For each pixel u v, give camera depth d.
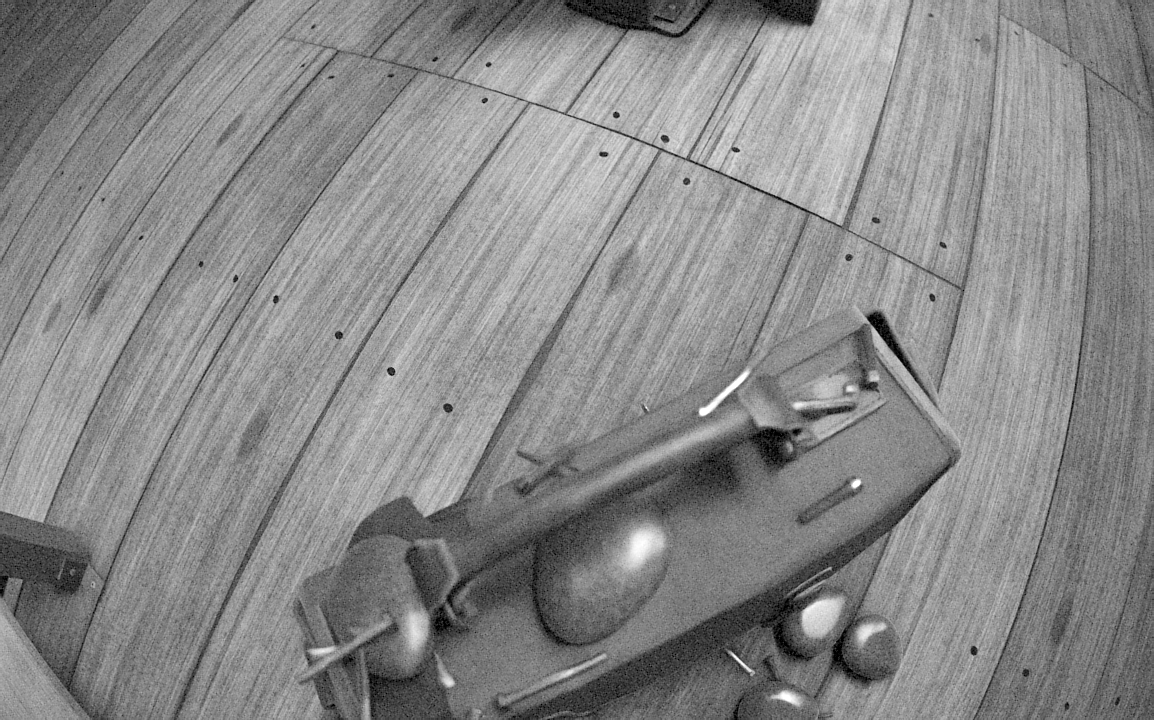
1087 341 0.657
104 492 0.672
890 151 0.763
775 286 0.708
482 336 0.708
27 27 1.176
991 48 0.833
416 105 0.830
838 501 0.312
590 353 0.694
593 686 0.323
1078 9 0.887
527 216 0.756
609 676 0.315
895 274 0.703
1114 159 0.753
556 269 0.729
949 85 0.803
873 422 0.336
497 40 0.865
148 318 0.753
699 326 0.697
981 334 0.672
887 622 0.558
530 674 0.297
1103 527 0.577
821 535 0.310
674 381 0.678
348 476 0.665
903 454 0.327
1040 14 0.872
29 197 0.880
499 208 0.763
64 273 0.801
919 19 0.855
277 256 0.770
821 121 0.782
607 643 0.303
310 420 0.689
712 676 0.576
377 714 0.291
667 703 0.570
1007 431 0.630
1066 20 0.871
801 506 0.318
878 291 0.697
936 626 0.569
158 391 0.714
